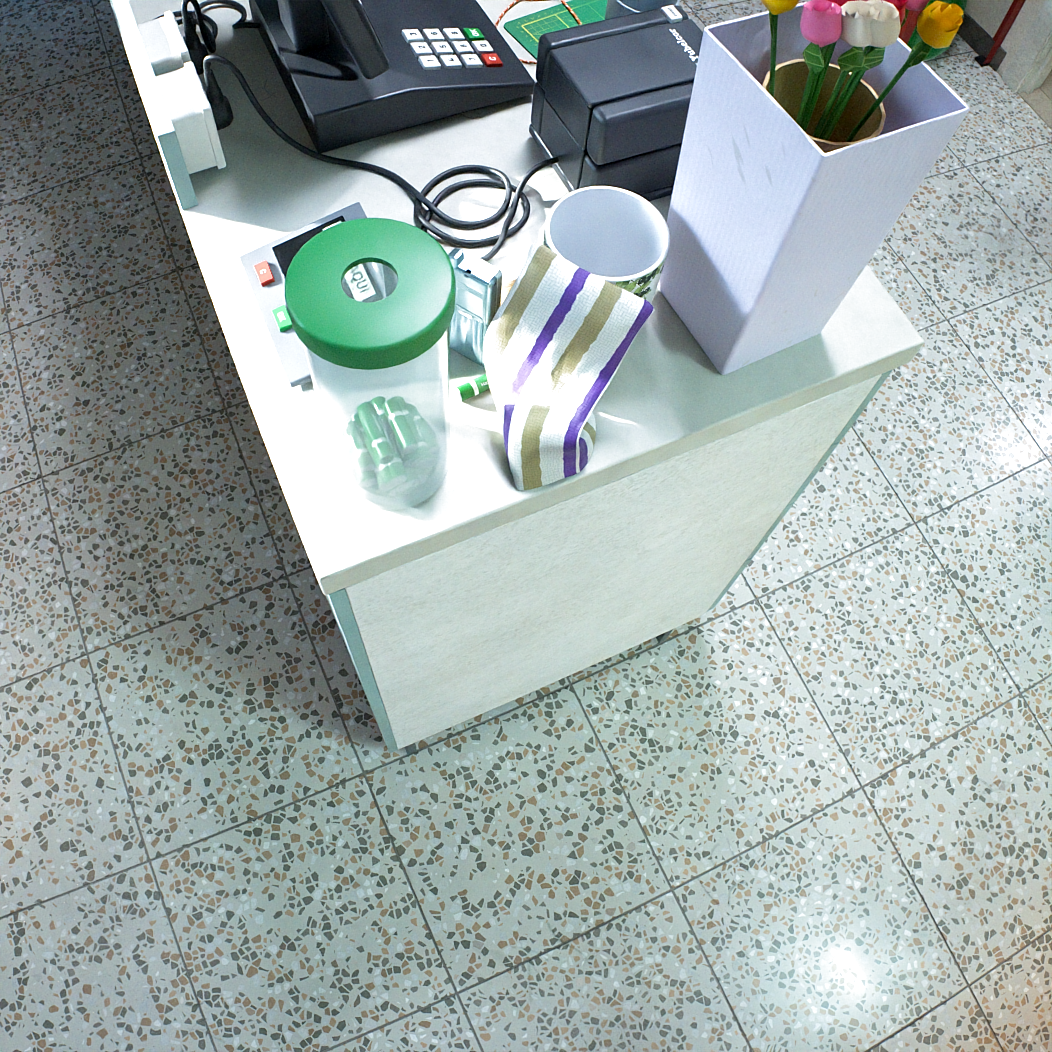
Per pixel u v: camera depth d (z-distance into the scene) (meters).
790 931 1.481
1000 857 1.543
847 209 0.682
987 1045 1.401
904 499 1.851
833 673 1.684
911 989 1.442
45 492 1.763
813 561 1.780
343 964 1.428
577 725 1.621
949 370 2.000
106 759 1.548
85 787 1.524
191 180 0.950
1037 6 2.269
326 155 0.960
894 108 0.694
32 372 1.879
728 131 0.681
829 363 0.886
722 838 1.546
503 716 1.622
